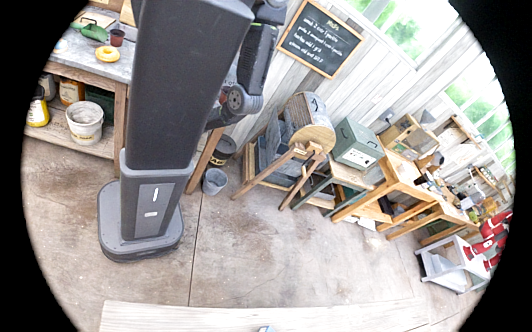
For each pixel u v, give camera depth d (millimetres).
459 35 1300
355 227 2444
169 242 1143
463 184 3011
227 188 1859
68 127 1230
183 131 569
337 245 2131
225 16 363
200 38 381
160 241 1122
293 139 1369
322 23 1278
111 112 1326
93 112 1254
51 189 1151
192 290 1275
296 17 1241
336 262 1994
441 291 2617
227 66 457
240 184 1958
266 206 1962
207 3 333
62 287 921
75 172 1290
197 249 1439
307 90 1674
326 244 2064
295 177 1806
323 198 2148
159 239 1122
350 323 733
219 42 402
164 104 475
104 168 1414
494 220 2037
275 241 1793
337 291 1805
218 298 1323
